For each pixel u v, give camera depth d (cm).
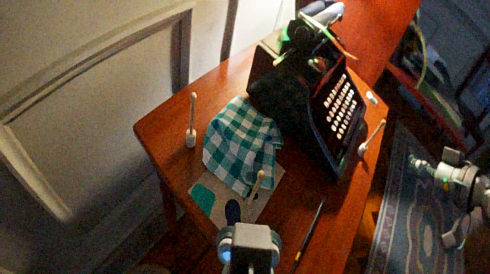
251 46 67.6
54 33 24.5
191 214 36.8
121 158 51.8
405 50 88.2
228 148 44.7
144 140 41.4
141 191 65.0
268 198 42.0
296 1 44.9
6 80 20.7
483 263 131.5
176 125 45.3
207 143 43.6
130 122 48.7
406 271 113.0
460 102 184.6
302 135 47.1
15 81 21.9
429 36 204.9
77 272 55.3
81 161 40.3
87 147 40.3
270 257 14.4
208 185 40.2
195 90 51.8
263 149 46.2
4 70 19.9
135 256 83.2
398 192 147.1
